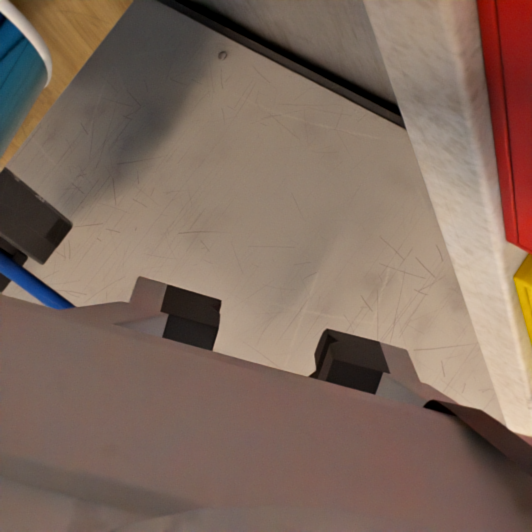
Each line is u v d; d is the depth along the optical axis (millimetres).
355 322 988
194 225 1077
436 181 238
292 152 1074
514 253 270
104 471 88
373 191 1032
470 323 956
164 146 1123
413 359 959
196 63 1150
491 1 162
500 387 425
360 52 1023
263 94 1110
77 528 83
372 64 1031
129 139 1140
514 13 161
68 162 1152
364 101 1076
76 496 88
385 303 986
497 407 921
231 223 1065
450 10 161
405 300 982
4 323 111
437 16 163
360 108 1069
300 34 1085
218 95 1126
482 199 229
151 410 102
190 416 103
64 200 1136
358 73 1078
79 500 87
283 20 1080
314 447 104
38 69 560
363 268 1006
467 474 109
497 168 219
